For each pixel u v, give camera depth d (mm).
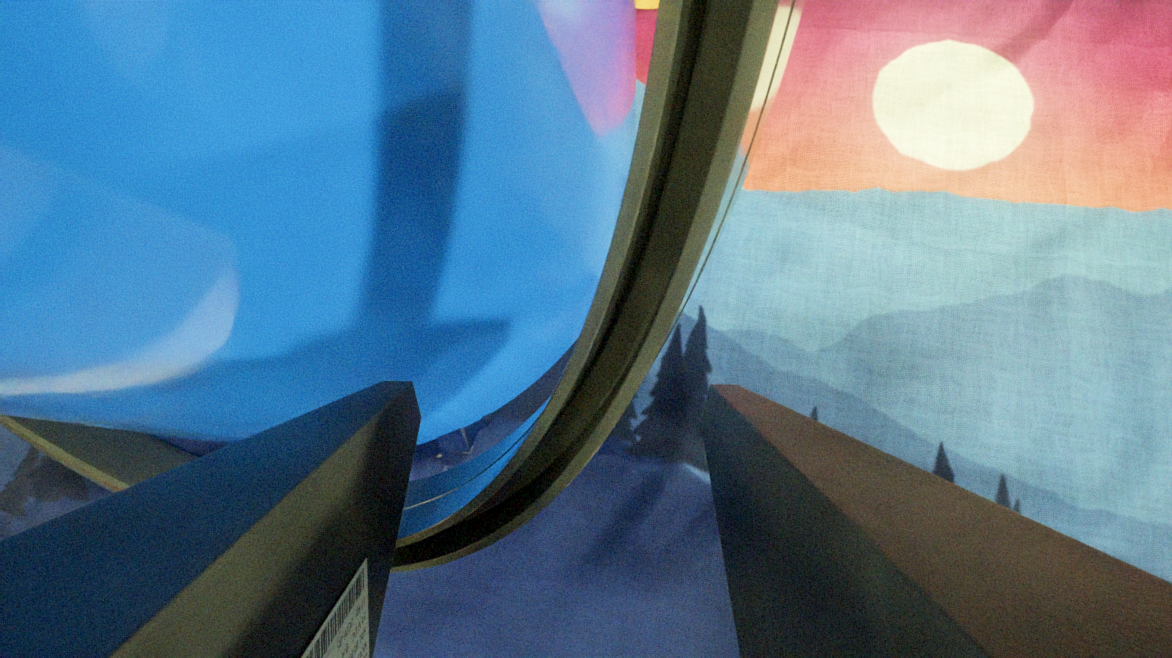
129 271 81
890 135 249
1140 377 212
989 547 54
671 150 55
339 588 77
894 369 222
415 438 116
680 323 235
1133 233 227
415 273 120
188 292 90
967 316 225
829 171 247
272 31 66
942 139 246
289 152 79
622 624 207
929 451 212
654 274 65
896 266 233
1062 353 216
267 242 89
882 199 241
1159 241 225
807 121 255
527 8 96
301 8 66
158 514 57
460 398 197
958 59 255
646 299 68
